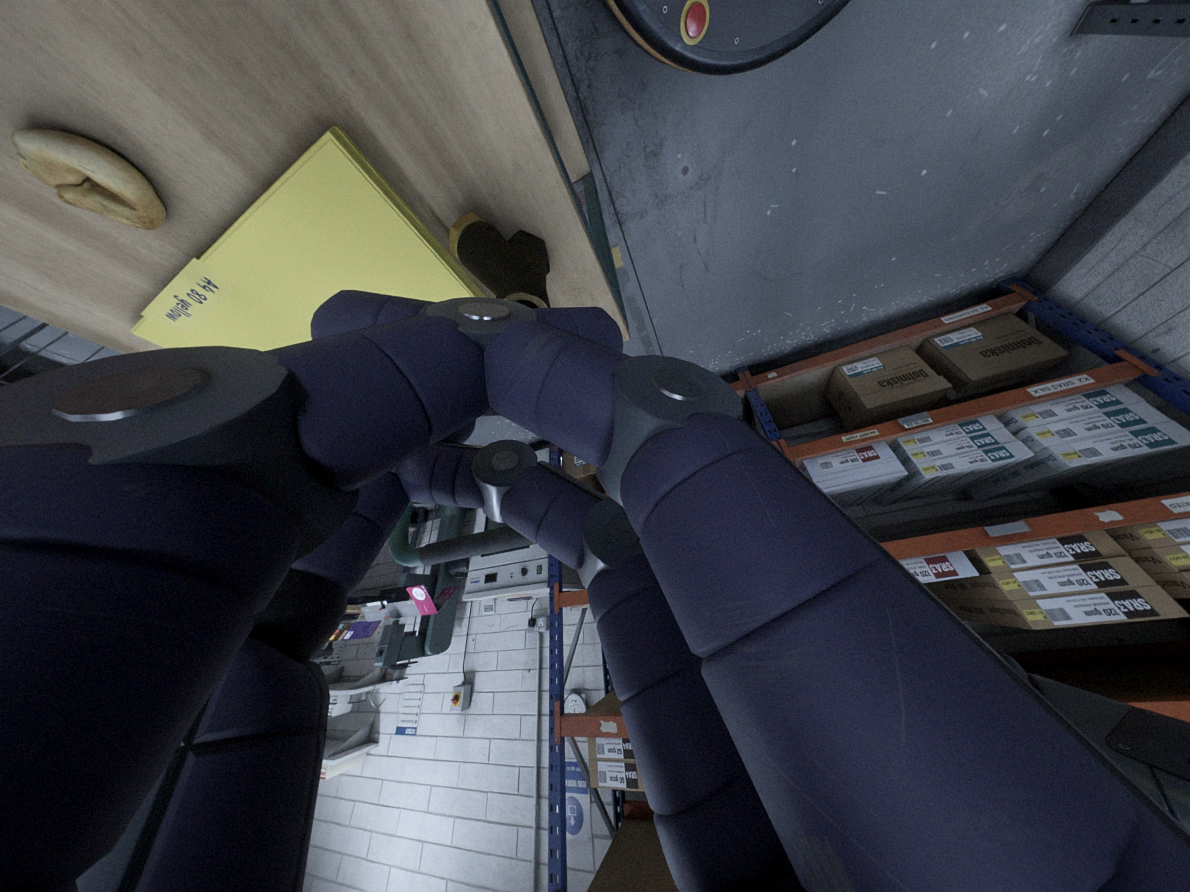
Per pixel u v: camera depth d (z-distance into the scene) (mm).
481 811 1512
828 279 1127
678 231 928
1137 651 956
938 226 988
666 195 840
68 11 122
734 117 710
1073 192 930
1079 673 922
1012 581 825
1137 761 139
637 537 71
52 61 132
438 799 1616
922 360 1222
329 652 2033
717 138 741
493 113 165
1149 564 768
